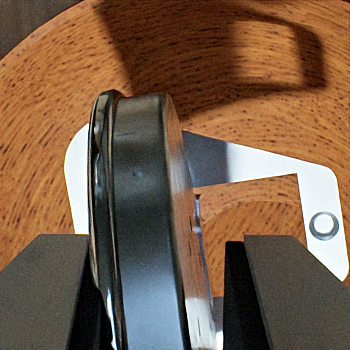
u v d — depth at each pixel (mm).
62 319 80
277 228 206
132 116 105
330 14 165
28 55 187
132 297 89
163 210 93
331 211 148
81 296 87
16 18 254
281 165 147
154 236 92
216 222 212
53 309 82
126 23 187
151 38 192
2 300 84
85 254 96
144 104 108
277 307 83
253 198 209
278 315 82
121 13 184
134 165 97
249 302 87
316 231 150
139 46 194
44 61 190
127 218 93
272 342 77
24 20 252
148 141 100
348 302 85
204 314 119
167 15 185
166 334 88
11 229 206
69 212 211
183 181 118
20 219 207
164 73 199
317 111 193
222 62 195
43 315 81
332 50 178
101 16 184
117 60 196
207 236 213
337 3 160
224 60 195
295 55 186
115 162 98
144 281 90
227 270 98
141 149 99
